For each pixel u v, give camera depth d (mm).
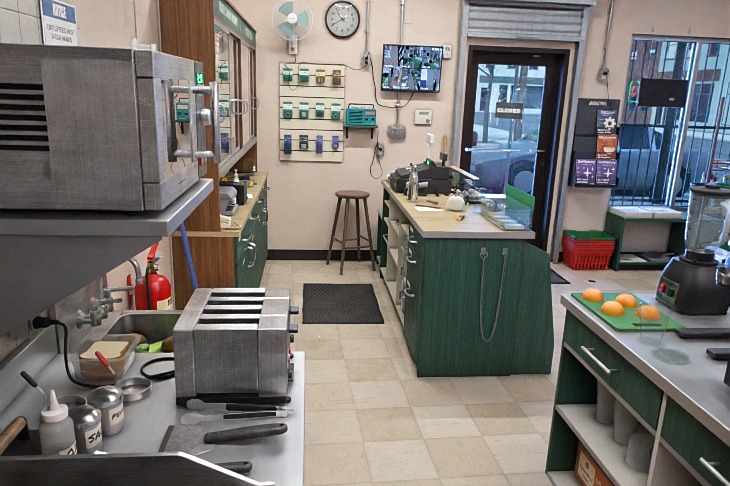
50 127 1045
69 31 1791
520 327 3510
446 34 5410
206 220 3144
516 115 5818
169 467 1053
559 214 5887
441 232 3264
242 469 1175
